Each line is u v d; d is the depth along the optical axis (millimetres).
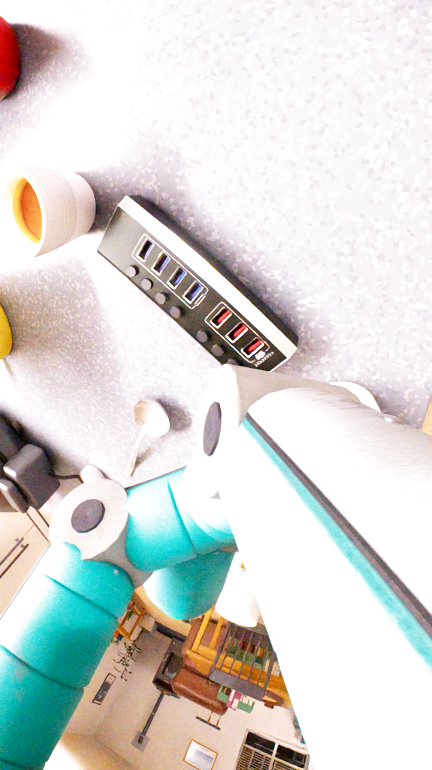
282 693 1549
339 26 95
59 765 2205
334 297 167
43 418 442
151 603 4307
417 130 104
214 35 121
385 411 184
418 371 160
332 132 124
